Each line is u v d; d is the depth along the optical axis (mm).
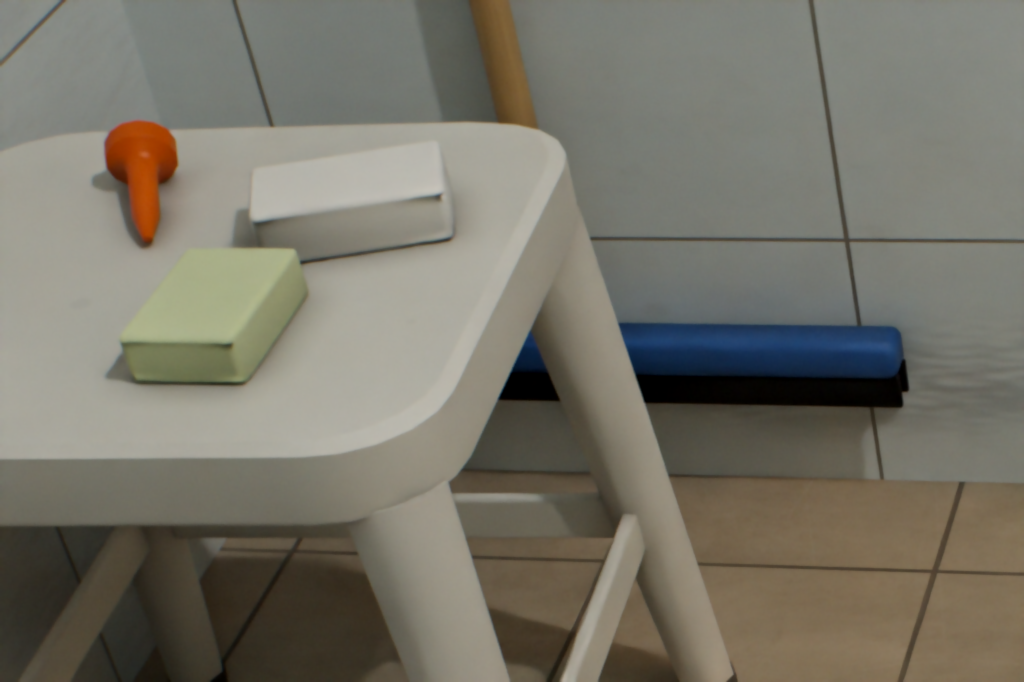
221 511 1142
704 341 1653
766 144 1585
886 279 1634
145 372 1162
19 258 1270
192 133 1359
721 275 1653
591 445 1431
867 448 1724
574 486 1766
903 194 1592
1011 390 1673
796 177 1597
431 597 1166
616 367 1399
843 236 1619
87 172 1335
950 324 1648
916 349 1665
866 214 1606
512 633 1645
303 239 1230
